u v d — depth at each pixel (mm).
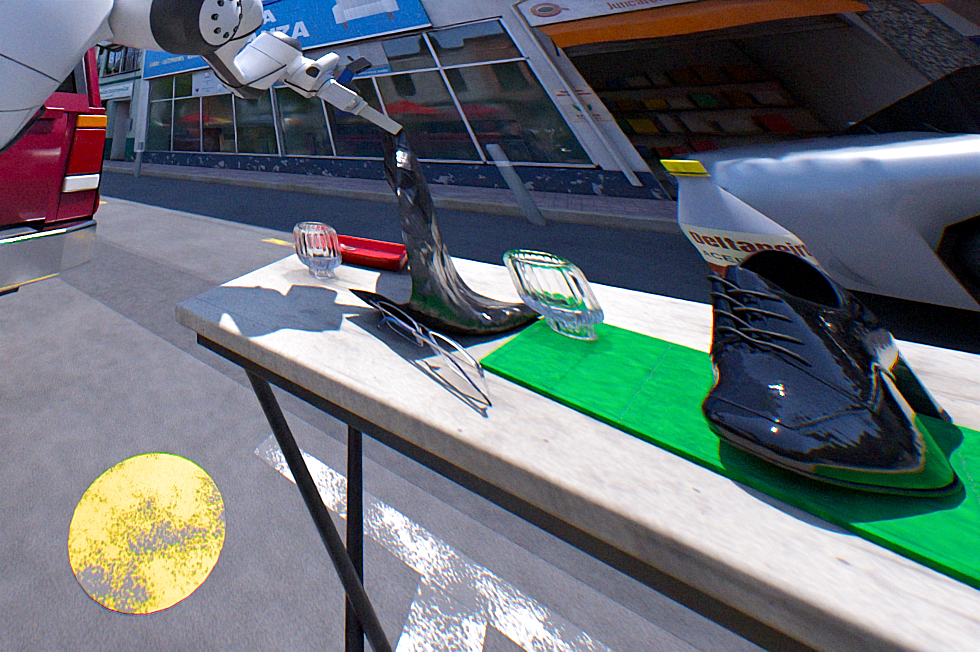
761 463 212
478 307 386
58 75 223
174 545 676
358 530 406
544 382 283
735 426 211
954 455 217
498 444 230
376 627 348
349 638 354
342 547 361
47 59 209
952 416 251
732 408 220
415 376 295
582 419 250
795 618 153
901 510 185
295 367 316
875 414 212
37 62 204
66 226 1155
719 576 166
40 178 1203
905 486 190
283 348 335
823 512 184
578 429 241
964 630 143
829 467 192
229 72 534
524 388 281
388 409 265
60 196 1248
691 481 204
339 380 292
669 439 229
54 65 215
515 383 286
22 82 197
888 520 180
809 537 176
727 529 179
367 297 395
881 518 181
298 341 347
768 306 262
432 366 308
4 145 206
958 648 138
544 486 207
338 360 317
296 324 378
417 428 251
